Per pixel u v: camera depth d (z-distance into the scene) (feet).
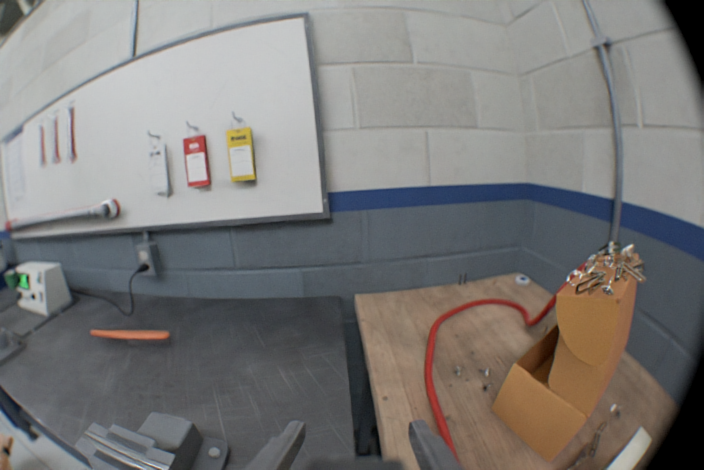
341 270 2.570
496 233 2.305
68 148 2.529
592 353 0.421
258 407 1.293
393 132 2.229
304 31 2.023
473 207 2.283
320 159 2.268
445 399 1.120
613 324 0.363
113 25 2.204
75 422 0.926
